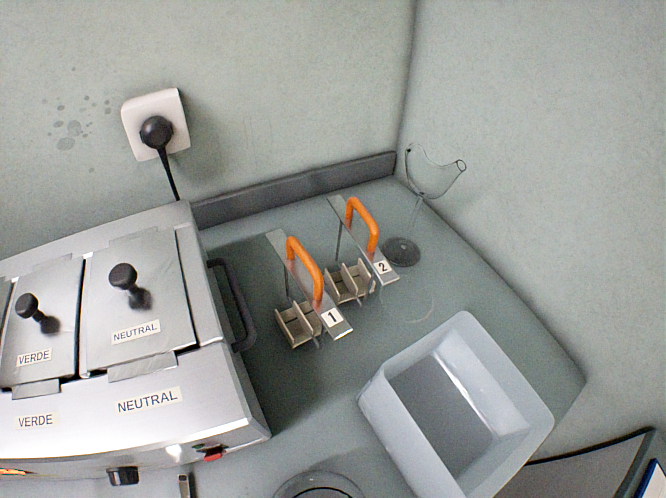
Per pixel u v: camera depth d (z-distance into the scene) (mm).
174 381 176
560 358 288
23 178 336
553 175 293
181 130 371
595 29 160
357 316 393
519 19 252
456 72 398
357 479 231
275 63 404
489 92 353
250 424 164
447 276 432
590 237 252
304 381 327
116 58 307
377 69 475
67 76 289
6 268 250
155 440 143
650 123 138
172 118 354
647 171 156
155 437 144
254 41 370
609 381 211
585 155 237
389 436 229
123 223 304
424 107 500
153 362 184
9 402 139
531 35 248
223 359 190
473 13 315
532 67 268
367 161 594
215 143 454
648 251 167
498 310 372
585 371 258
